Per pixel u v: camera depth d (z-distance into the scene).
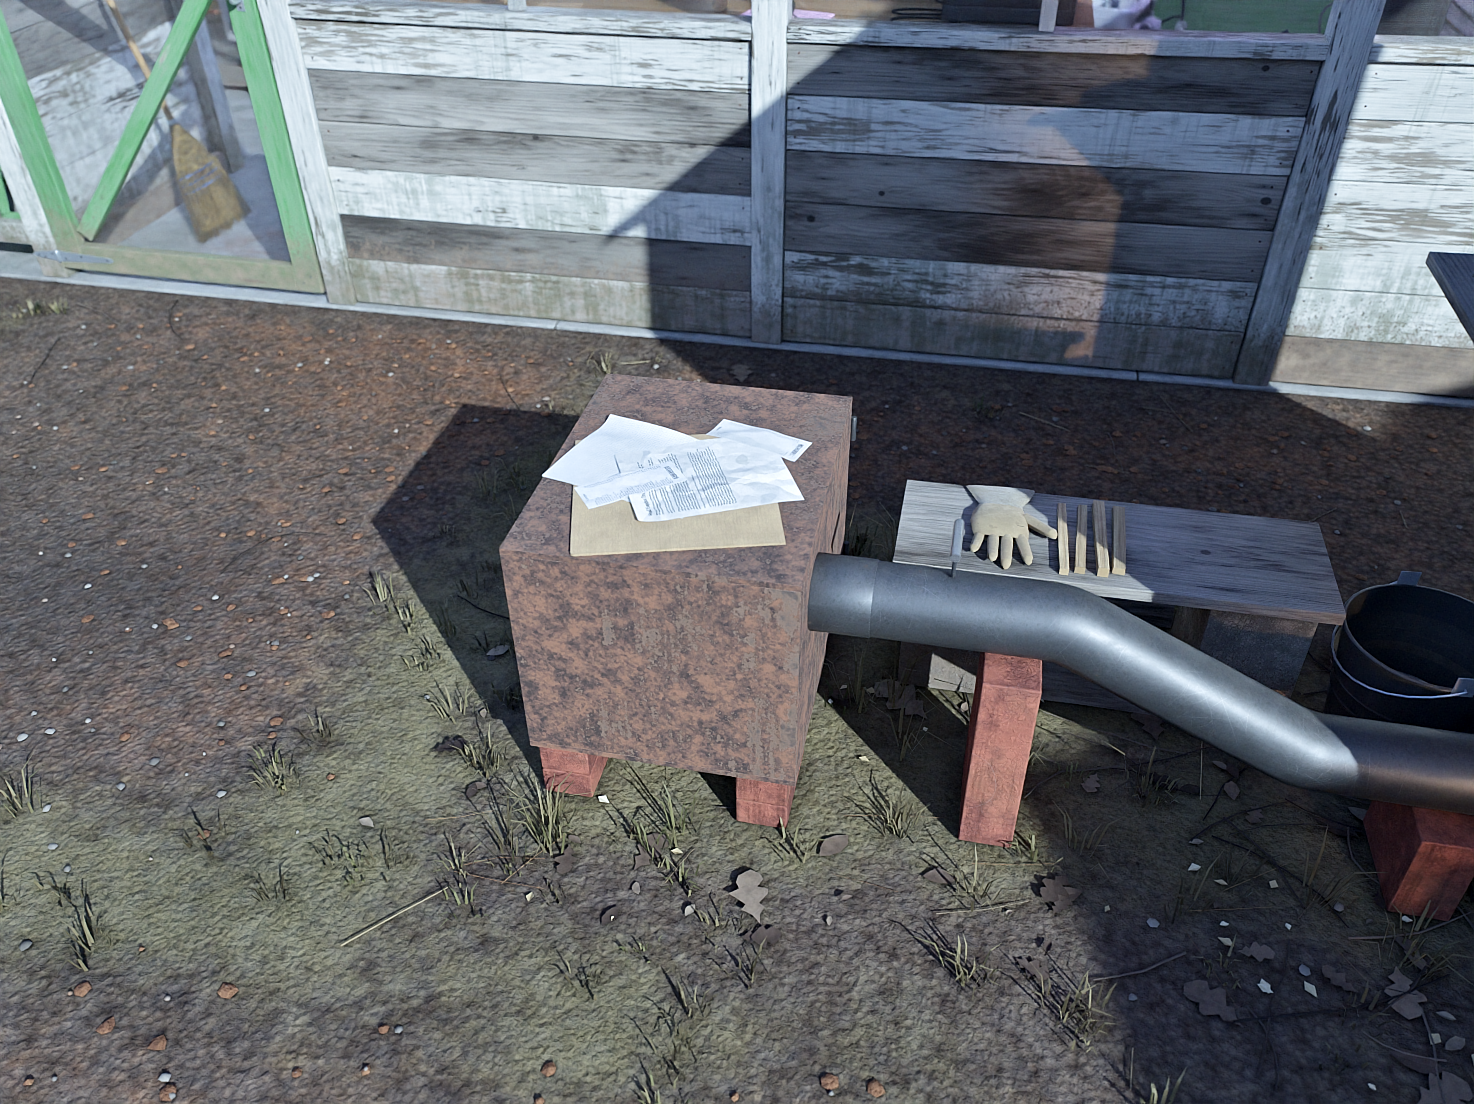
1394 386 3.291
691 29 3.111
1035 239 3.259
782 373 3.471
